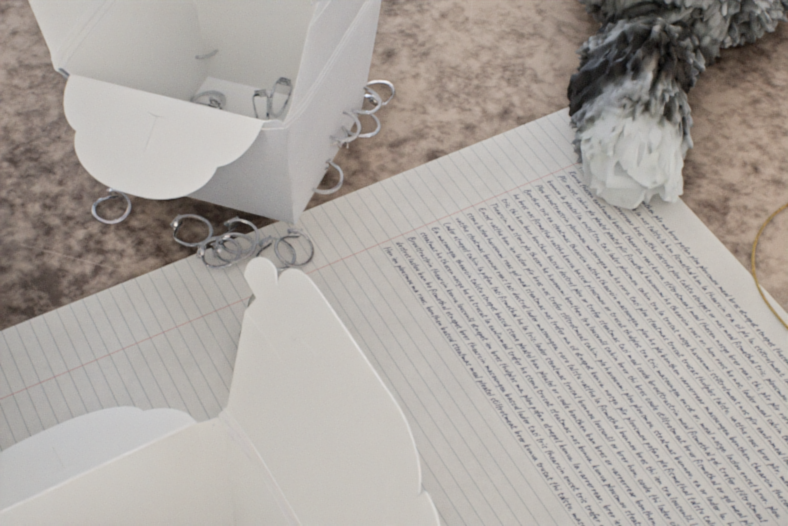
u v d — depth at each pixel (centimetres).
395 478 42.1
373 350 66.6
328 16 61.4
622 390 64.7
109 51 70.8
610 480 61.5
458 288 69.0
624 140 69.7
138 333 67.6
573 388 64.8
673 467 61.9
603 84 73.1
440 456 62.5
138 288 69.5
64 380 65.9
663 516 60.2
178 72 77.0
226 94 78.8
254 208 72.1
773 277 69.0
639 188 70.1
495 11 83.1
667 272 69.3
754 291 68.3
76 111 65.5
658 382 64.9
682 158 72.3
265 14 76.3
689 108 71.9
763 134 75.6
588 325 67.2
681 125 71.0
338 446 45.1
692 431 63.1
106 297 69.2
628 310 67.8
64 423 55.5
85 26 68.8
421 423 63.7
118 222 72.4
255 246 70.5
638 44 73.3
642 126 69.9
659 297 68.3
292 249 70.6
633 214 71.9
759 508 60.4
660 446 62.6
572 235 71.1
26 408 64.9
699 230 71.1
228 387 65.4
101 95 65.5
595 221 71.7
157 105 64.8
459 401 64.5
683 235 70.9
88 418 55.4
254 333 49.0
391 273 69.7
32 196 74.0
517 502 60.9
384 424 41.9
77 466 52.1
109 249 71.4
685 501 60.7
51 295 69.5
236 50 78.3
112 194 73.7
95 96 65.6
